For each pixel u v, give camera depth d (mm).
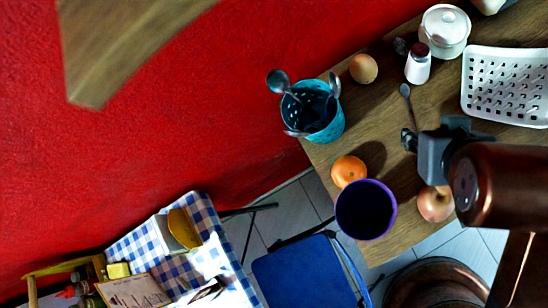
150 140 529
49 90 293
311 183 1462
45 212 540
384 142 544
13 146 337
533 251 195
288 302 963
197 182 859
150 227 884
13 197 437
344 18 465
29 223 547
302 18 422
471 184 187
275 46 460
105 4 104
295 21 422
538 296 191
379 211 429
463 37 436
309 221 1435
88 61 100
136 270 888
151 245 873
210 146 684
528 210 160
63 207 565
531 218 161
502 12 476
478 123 472
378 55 571
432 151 282
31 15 218
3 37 224
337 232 1374
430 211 427
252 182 1153
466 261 1103
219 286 735
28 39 233
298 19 420
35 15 219
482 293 906
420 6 520
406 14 529
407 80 541
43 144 365
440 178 285
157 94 424
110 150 483
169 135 549
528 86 438
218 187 1002
